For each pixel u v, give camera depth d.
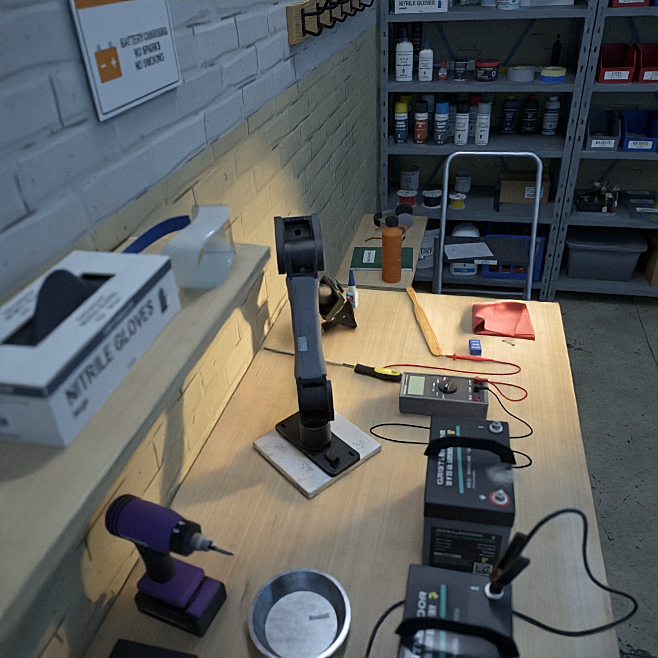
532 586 0.919
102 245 0.828
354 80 2.356
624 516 2.051
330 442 1.162
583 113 2.701
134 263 0.651
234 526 1.041
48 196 0.714
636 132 2.949
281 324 1.593
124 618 0.906
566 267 3.265
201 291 0.732
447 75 2.954
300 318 1.092
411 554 0.977
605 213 2.988
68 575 0.816
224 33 1.154
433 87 2.789
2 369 0.493
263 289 1.504
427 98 3.025
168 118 0.974
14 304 0.586
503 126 3.085
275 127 1.489
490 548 0.889
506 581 0.701
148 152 0.923
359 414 1.274
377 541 1.002
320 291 1.423
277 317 1.638
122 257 0.666
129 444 0.516
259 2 1.316
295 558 0.981
